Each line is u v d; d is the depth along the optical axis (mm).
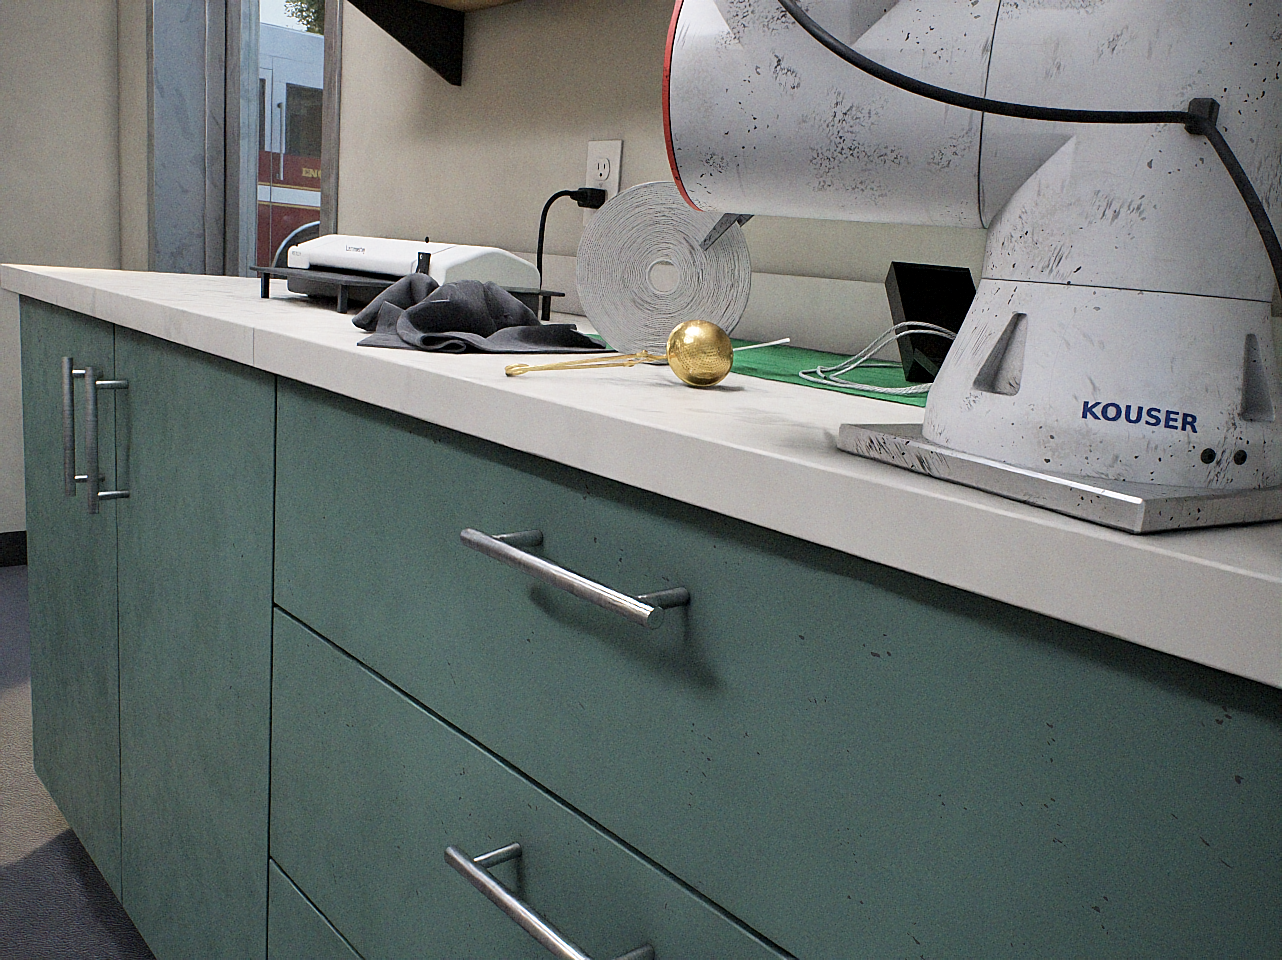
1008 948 435
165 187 2769
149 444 1182
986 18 422
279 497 935
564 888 661
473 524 708
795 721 511
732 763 545
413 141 1823
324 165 2048
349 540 842
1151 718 386
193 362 1065
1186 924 382
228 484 1020
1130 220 409
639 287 852
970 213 465
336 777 890
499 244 1658
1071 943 415
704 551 549
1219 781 370
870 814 482
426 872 789
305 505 897
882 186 466
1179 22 393
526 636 672
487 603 702
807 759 508
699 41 469
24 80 2791
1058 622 409
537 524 655
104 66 2907
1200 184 401
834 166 466
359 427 816
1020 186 441
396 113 1858
